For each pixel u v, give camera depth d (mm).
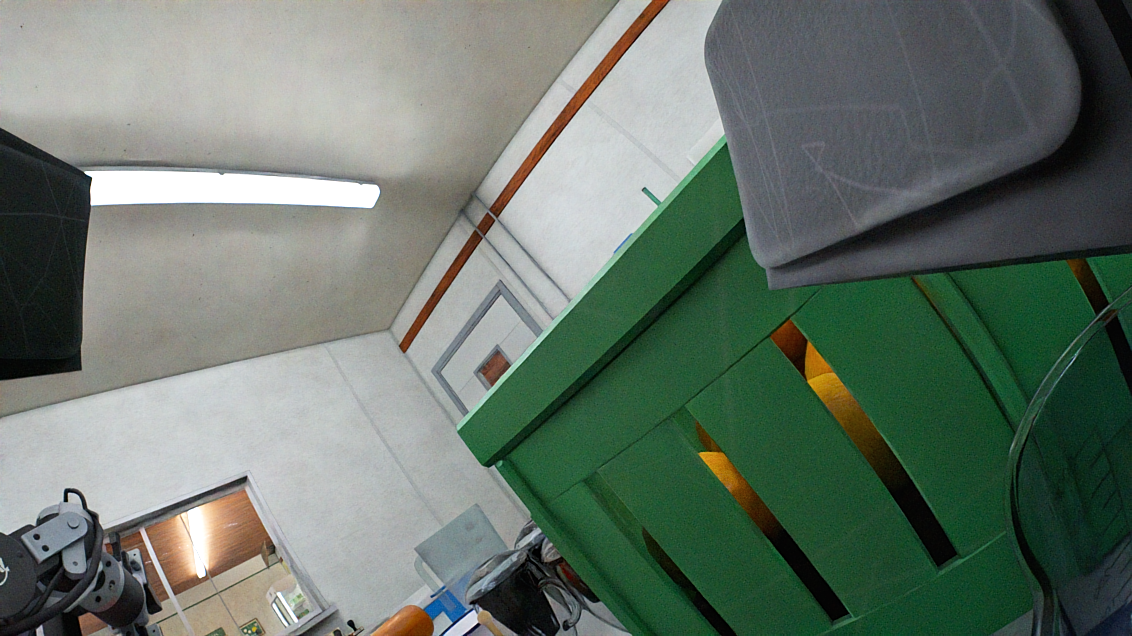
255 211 1658
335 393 2717
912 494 114
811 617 120
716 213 119
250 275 1923
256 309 2142
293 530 1918
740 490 162
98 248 1123
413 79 1701
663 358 139
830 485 114
